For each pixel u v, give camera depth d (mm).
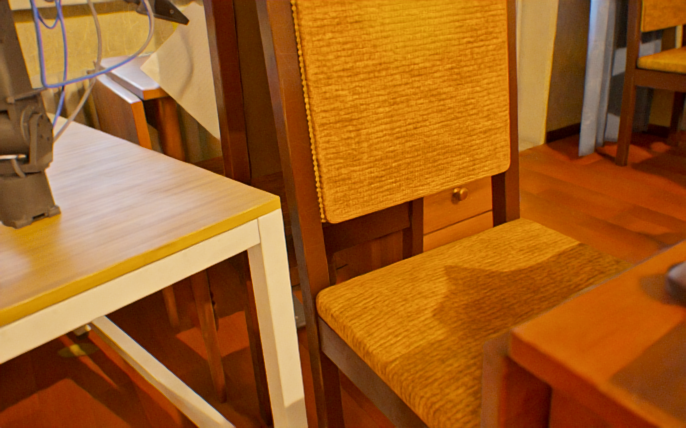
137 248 603
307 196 818
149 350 1518
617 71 2587
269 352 792
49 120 687
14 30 648
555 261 884
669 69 2225
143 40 1710
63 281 548
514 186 1025
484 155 949
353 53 775
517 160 1014
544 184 2390
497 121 948
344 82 780
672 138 2700
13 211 665
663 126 2829
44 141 673
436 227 1480
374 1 775
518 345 283
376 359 711
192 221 658
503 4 899
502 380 303
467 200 1512
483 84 906
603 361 260
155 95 984
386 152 841
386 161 847
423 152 877
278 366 787
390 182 864
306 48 750
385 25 791
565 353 267
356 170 826
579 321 289
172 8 925
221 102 931
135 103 979
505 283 831
